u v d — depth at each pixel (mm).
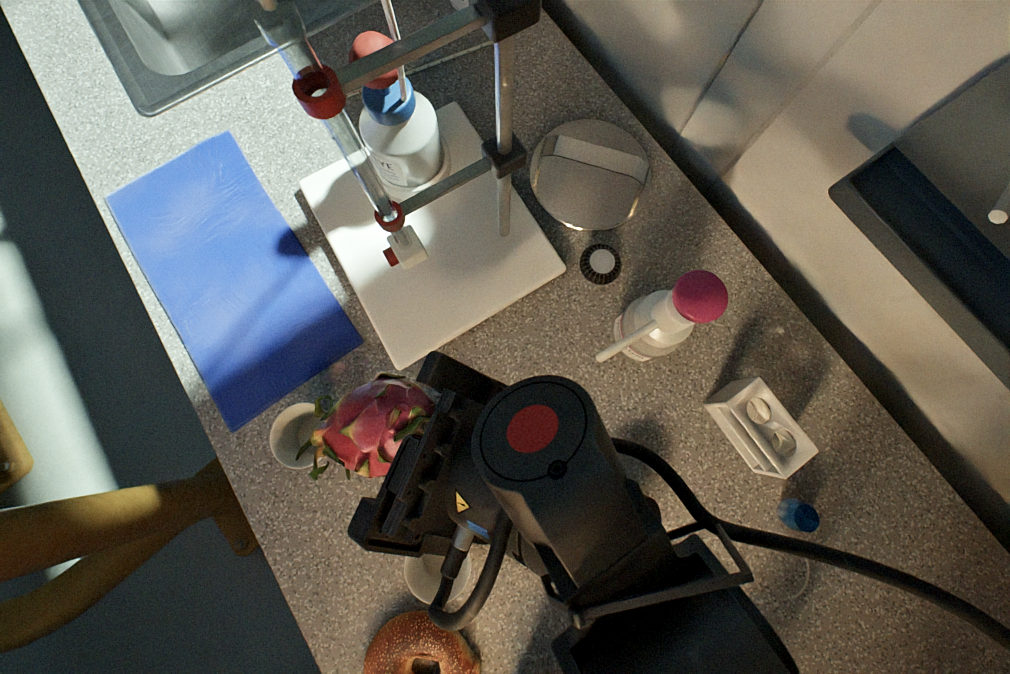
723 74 650
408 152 599
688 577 267
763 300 689
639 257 705
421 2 831
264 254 700
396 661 542
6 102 1795
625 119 770
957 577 593
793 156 626
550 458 239
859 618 581
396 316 657
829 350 670
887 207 501
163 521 967
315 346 663
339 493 615
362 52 481
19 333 1557
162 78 782
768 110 619
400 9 826
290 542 599
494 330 674
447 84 785
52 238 1648
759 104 626
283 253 699
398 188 677
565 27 915
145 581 1366
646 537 243
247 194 726
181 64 984
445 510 333
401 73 498
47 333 1558
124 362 1534
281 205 724
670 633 232
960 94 419
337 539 600
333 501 612
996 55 395
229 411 638
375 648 547
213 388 646
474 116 769
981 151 428
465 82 787
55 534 732
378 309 659
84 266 1621
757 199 727
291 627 1338
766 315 683
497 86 380
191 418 1489
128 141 752
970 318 445
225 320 673
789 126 605
